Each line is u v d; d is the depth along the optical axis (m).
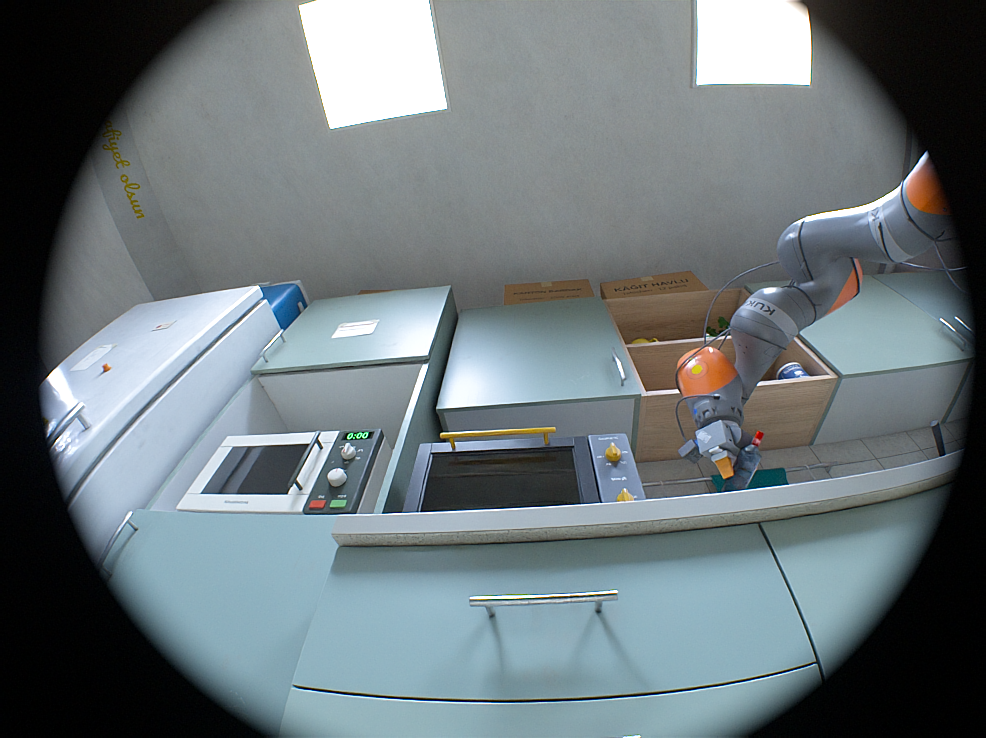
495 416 1.214
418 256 2.222
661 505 0.539
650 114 1.789
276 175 1.969
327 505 0.831
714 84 1.665
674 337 1.776
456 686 0.401
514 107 1.792
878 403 1.166
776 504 0.511
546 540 0.549
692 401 0.852
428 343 1.282
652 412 1.193
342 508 0.821
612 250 2.182
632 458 0.792
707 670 0.381
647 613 0.445
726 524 0.526
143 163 1.899
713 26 1.527
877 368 1.085
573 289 1.834
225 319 1.217
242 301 1.304
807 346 1.253
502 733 0.357
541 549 0.534
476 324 1.600
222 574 0.664
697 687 0.370
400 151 1.909
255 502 0.853
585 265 2.235
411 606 0.485
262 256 2.228
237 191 2.012
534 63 1.682
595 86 1.730
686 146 1.864
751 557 0.481
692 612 0.437
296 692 0.399
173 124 1.795
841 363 1.129
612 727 0.350
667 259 2.204
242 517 0.774
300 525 0.748
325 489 0.869
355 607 0.489
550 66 1.688
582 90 1.742
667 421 1.214
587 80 1.717
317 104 1.779
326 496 0.852
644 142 1.863
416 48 1.620
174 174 1.946
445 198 2.039
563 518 0.543
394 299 1.612
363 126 1.841
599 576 0.492
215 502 0.861
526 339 1.458
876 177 1.875
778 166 1.891
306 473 0.916
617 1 1.524
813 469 1.192
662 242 2.149
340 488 0.868
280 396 1.334
